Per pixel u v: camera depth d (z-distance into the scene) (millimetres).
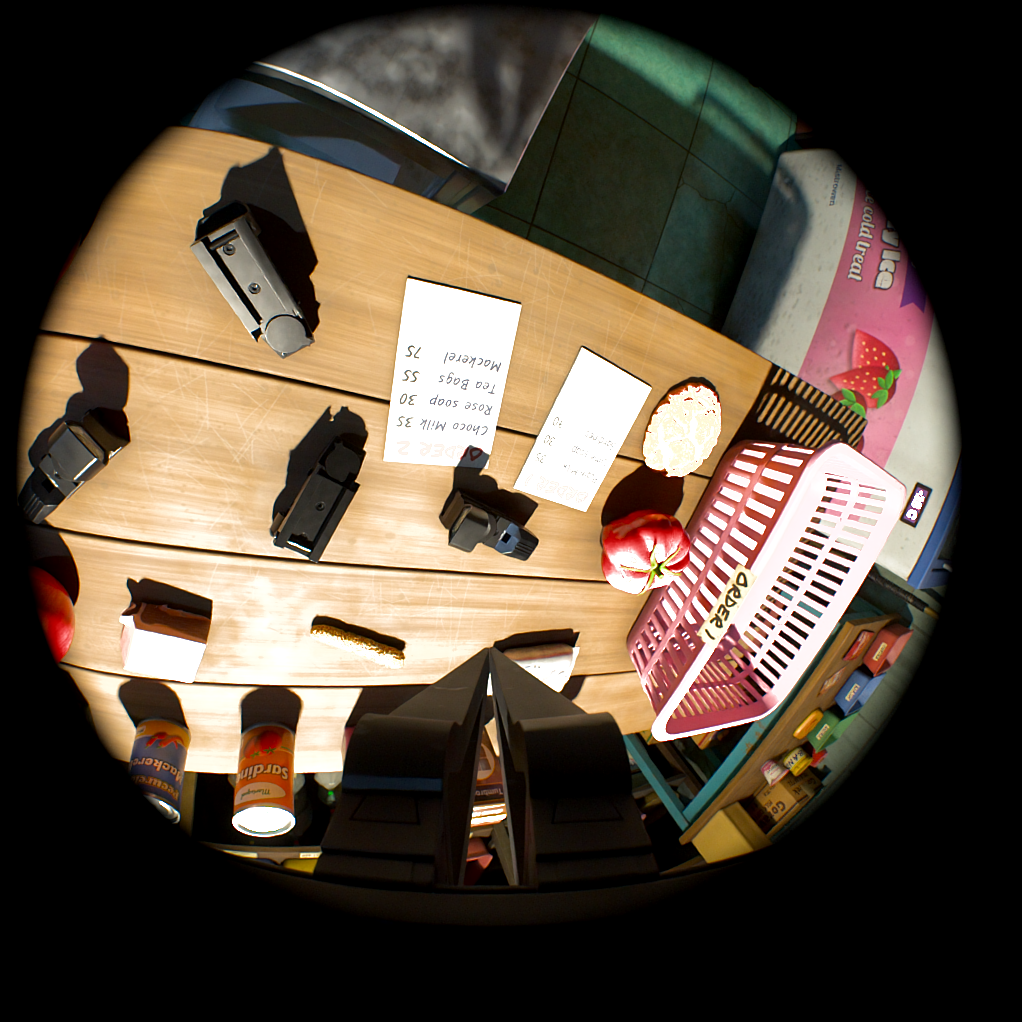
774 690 509
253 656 335
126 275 211
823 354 959
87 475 202
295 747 389
